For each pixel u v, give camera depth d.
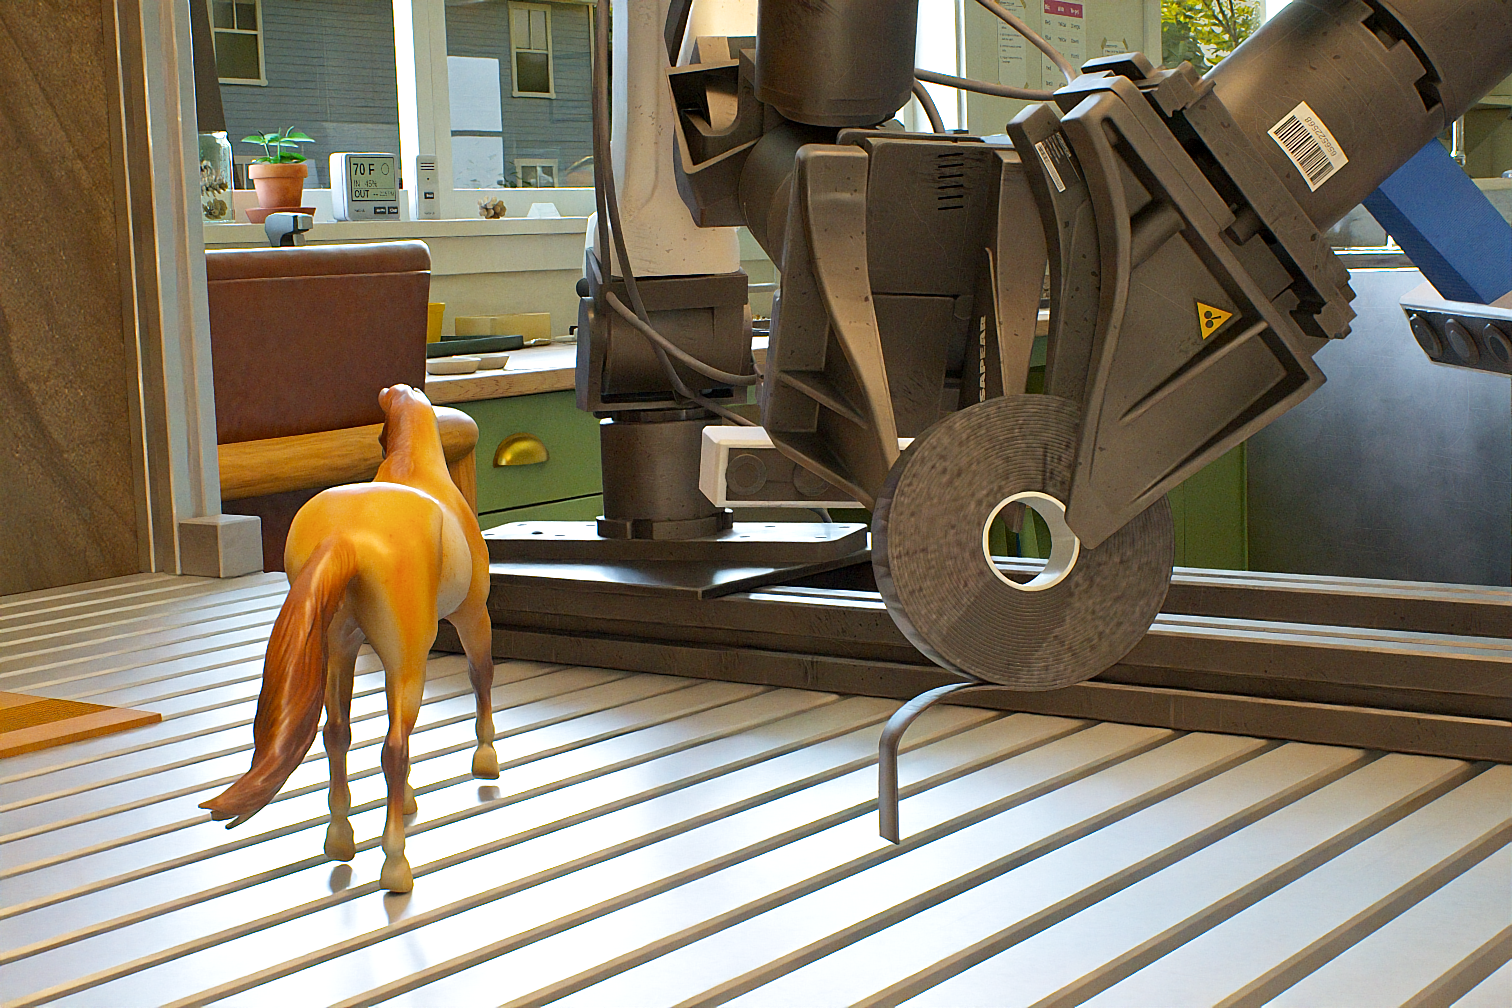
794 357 0.768
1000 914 0.706
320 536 0.751
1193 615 1.090
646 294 1.130
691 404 1.184
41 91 1.474
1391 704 0.905
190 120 1.518
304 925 0.721
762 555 1.155
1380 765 0.881
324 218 3.679
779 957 0.672
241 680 1.148
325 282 1.869
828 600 1.063
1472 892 0.713
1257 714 0.931
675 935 0.699
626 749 0.954
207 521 1.509
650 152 1.116
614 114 1.145
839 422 0.758
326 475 1.859
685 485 1.176
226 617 1.351
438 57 3.872
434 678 1.138
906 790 0.873
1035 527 4.400
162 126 1.501
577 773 0.914
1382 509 3.916
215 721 1.043
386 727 1.016
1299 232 0.644
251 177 3.472
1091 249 0.693
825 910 0.717
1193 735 0.943
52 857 0.816
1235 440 0.654
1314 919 0.691
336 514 0.759
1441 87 0.657
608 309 1.127
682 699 1.054
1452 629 1.010
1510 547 3.621
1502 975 0.634
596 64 1.082
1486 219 0.678
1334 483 4.038
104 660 1.212
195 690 1.125
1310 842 0.776
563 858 0.789
